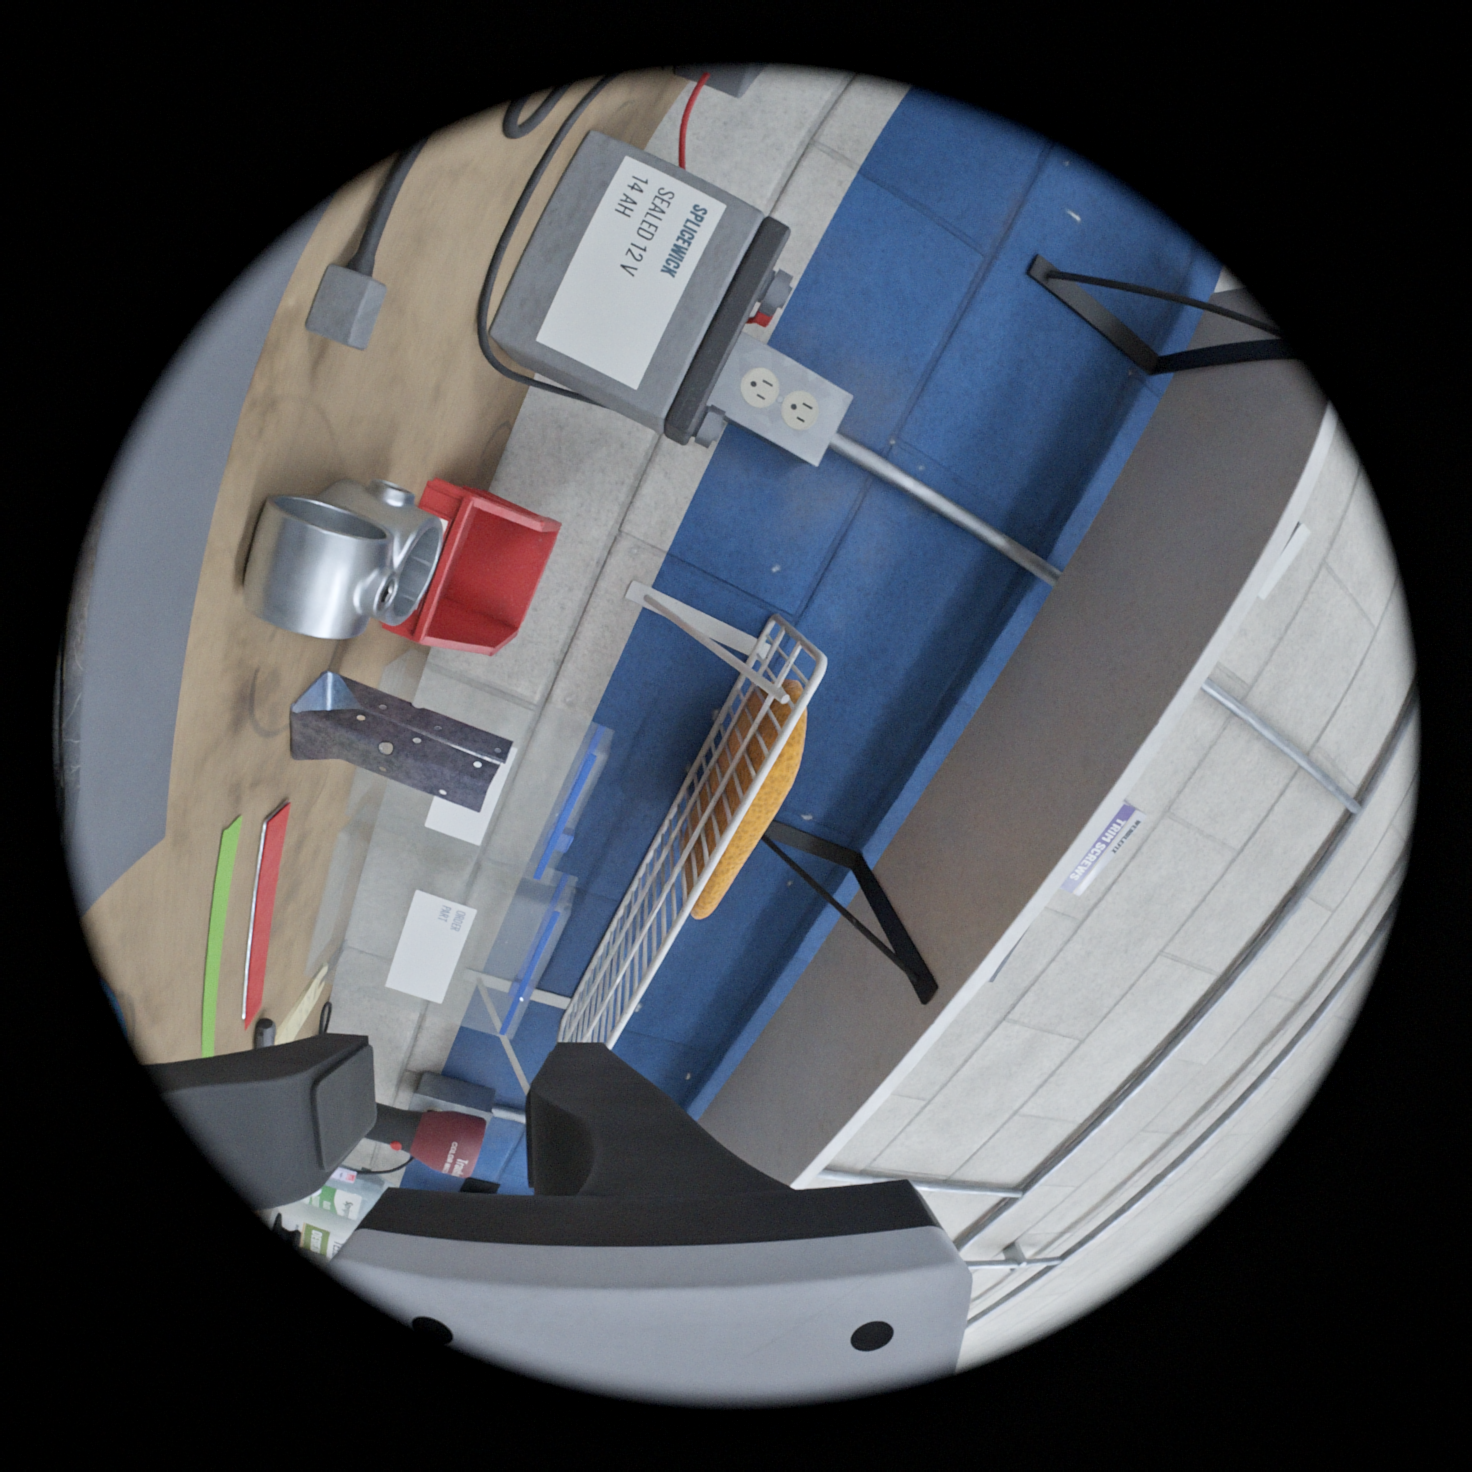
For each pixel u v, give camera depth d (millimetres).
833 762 686
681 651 616
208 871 280
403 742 332
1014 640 657
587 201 321
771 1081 710
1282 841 843
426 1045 775
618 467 543
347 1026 749
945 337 532
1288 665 720
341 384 225
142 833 203
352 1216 689
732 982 792
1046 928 831
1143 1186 1239
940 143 460
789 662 489
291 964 487
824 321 516
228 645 229
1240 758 766
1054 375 554
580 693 619
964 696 675
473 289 296
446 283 265
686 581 590
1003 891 505
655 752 654
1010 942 490
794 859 730
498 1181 908
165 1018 265
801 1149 600
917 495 567
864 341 526
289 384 192
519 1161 891
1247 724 730
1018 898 487
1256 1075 1124
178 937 264
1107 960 878
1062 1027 925
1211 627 409
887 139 456
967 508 596
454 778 336
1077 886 560
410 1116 664
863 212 482
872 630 633
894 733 682
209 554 192
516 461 530
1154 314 538
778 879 738
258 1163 71
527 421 518
